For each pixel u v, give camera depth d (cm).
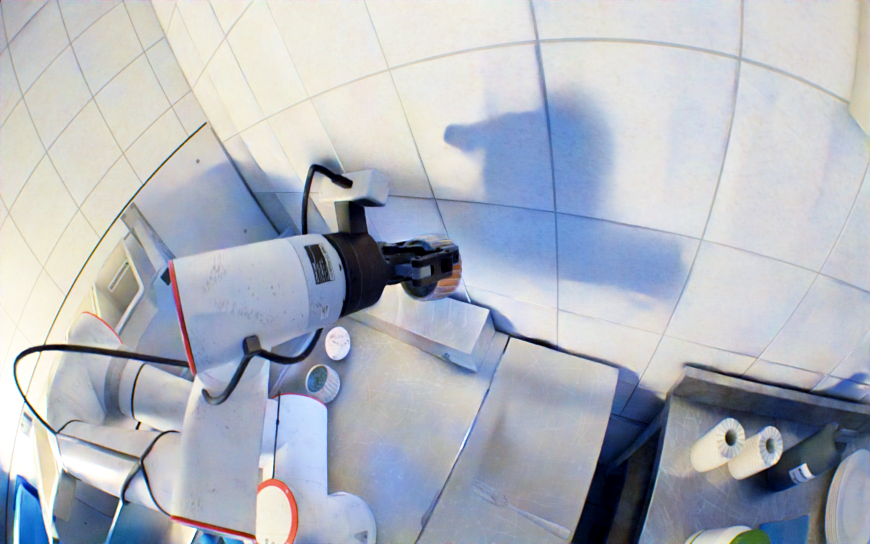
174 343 69.0
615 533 57.3
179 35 44.7
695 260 30.3
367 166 50.3
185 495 13.3
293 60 39.1
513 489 45.2
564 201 36.0
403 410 61.1
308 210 75.0
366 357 72.6
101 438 14.3
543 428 50.4
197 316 14.7
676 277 33.5
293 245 22.3
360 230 28.8
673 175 25.5
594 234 36.9
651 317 40.9
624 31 19.0
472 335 58.9
